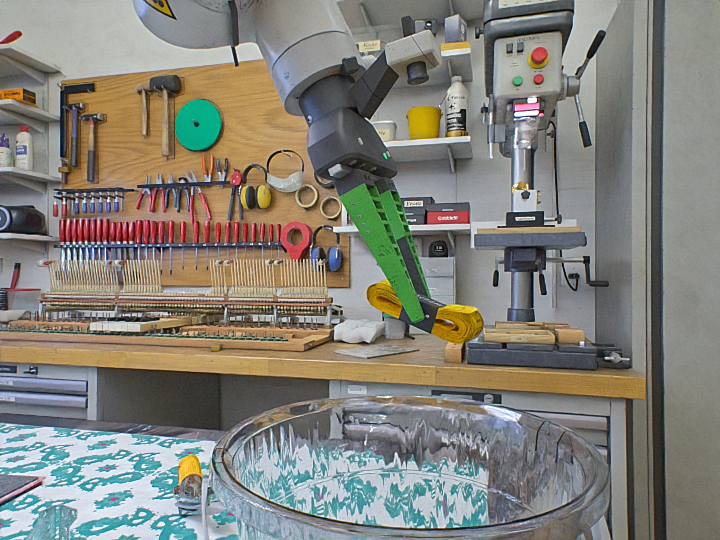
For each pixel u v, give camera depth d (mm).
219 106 2220
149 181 2285
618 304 1509
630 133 1388
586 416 1167
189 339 1535
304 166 2116
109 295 2010
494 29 1322
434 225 1726
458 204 1715
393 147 1779
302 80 382
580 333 1238
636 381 1118
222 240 2212
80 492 920
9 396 1590
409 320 391
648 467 1363
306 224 2112
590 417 1164
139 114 2324
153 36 2330
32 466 1045
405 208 1898
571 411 1173
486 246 1319
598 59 1804
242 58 2195
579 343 1218
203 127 2202
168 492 916
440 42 1994
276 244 2096
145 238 2270
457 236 1971
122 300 1977
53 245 2466
